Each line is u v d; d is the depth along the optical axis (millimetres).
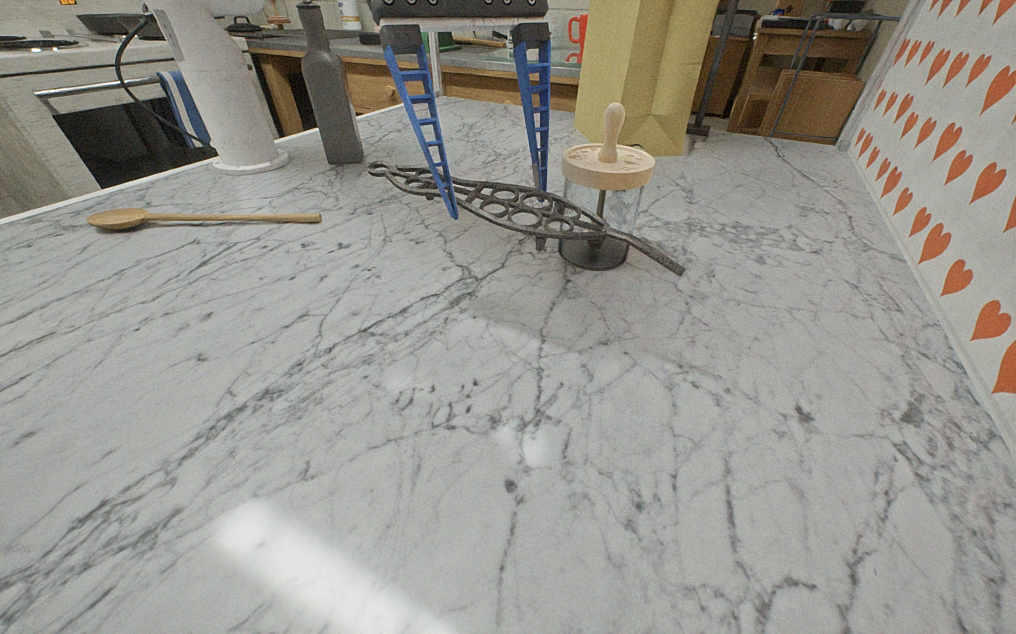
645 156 433
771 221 583
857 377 344
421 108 1110
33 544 231
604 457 280
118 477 263
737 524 246
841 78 2590
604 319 400
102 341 363
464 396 321
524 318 399
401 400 316
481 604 212
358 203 608
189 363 344
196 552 229
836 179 724
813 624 207
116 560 225
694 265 483
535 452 282
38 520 241
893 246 529
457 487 262
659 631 204
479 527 242
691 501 257
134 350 355
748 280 460
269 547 232
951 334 384
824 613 211
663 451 285
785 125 2751
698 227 564
